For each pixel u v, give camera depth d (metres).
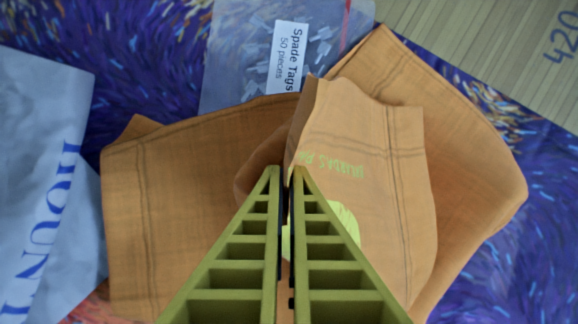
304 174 0.154
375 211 0.199
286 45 0.258
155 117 0.268
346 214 0.179
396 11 0.273
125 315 0.255
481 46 0.272
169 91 0.269
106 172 0.256
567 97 0.271
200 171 0.253
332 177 0.175
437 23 0.272
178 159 0.252
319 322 0.107
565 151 0.270
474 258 0.267
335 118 0.173
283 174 0.153
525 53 0.272
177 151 0.250
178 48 0.270
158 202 0.255
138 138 0.251
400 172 0.232
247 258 0.124
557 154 0.270
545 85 0.272
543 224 0.268
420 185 0.240
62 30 0.269
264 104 0.249
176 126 0.247
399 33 0.272
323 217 0.132
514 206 0.253
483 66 0.272
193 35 0.270
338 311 0.105
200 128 0.248
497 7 0.273
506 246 0.267
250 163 0.193
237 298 0.103
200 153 0.251
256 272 0.113
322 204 0.138
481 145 0.257
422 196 0.240
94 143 0.268
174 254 0.255
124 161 0.254
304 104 0.147
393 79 0.264
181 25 0.270
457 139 0.259
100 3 0.270
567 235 0.268
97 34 0.269
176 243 0.255
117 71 0.269
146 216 0.256
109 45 0.269
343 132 0.181
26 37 0.269
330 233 0.131
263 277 0.109
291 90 0.257
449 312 0.266
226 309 0.104
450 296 0.266
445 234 0.252
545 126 0.270
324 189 0.172
